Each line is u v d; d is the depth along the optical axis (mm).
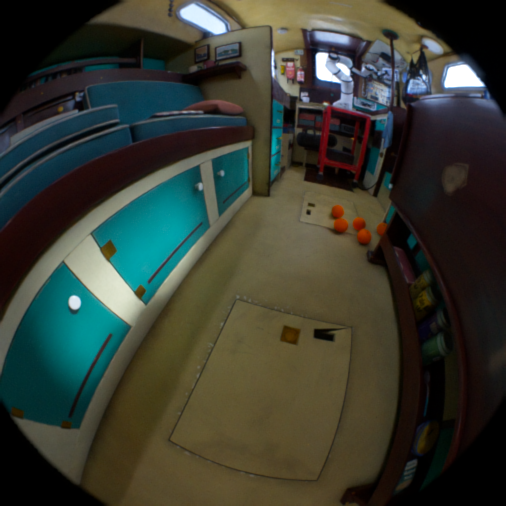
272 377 352
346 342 404
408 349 249
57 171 119
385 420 196
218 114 555
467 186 100
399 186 381
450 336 157
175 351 395
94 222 223
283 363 379
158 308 470
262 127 768
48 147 81
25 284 84
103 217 241
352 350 383
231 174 743
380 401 247
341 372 341
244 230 804
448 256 170
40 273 117
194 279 589
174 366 362
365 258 657
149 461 127
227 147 626
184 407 283
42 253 120
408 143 283
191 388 323
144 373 332
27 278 89
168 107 484
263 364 379
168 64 479
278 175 1315
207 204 623
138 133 259
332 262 642
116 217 273
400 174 367
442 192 181
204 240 673
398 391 249
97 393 203
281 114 896
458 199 133
